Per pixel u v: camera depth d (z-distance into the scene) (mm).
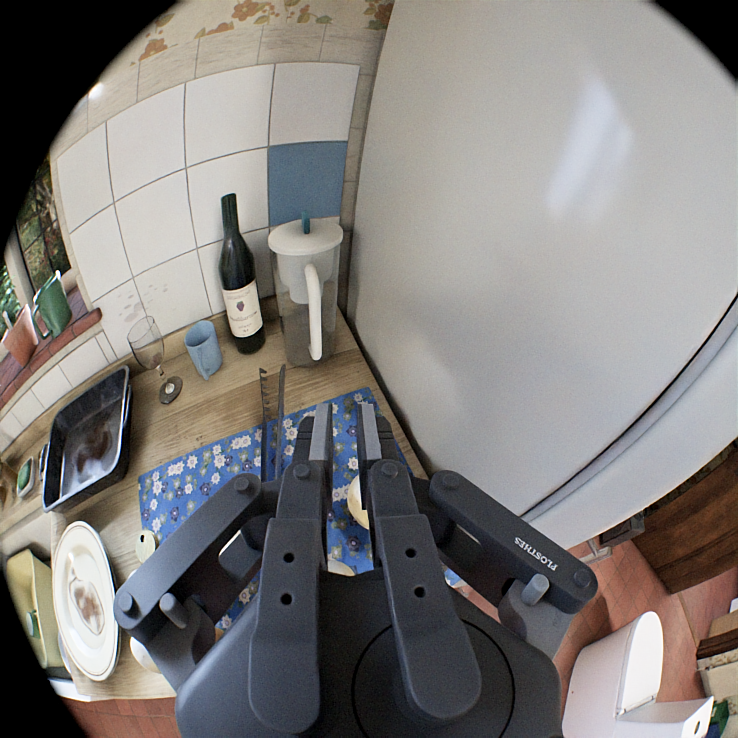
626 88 64
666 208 93
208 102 168
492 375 297
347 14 148
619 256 139
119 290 270
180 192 253
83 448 266
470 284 283
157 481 320
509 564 66
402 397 514
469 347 317
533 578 58
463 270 285
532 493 287
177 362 451
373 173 373
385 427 112
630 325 150
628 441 182
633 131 83
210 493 347
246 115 229
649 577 1339
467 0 87
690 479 1181
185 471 349
